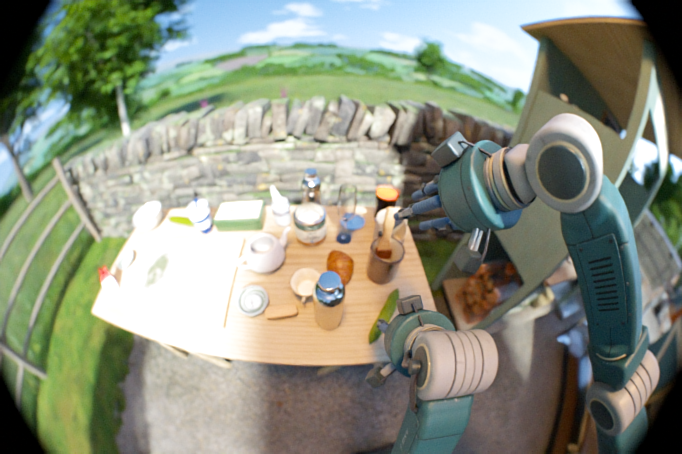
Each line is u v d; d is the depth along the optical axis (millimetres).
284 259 683
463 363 134
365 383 1013
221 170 1348
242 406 840
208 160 1277
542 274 543
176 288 533
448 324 247
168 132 1070
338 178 1471
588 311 92
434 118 1184
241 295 557
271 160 1327
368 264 621
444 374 131
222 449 613
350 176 1449
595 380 70
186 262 609
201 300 522
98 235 1468
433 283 1466
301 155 1330
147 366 834
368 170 1425
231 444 652
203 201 684
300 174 1421
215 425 714
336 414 874
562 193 94
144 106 4277
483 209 170
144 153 1105
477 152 174
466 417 127
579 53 226
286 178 1426
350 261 638
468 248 203
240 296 553
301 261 682
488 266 1031
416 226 1723
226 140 1173
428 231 1798
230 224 725
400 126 1207
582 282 98
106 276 453
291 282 564
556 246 493
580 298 1296
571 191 85
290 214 785
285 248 717
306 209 738
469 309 1194
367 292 615
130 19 977
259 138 1234
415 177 1464
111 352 775
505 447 559
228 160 1313
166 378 828
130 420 496
